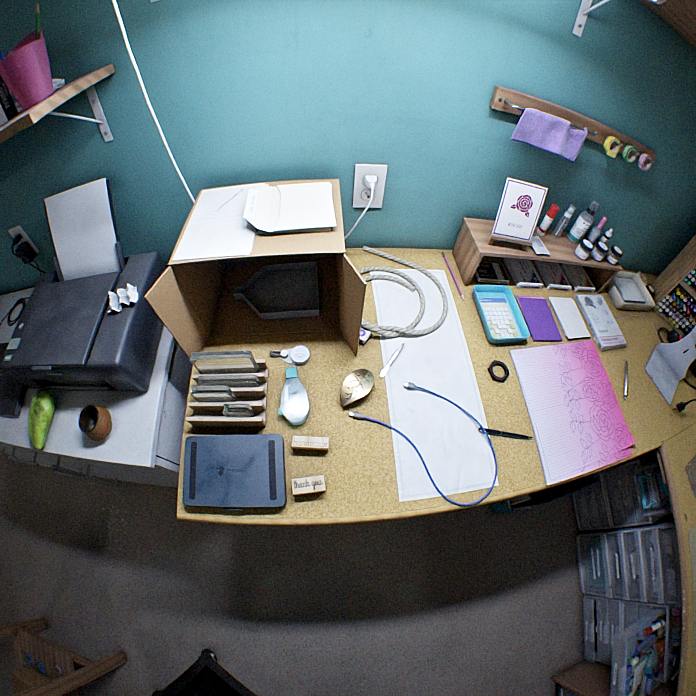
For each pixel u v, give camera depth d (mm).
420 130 528
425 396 605
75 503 1024
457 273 782
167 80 376
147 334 575
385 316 698
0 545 786
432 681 767
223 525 1086
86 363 461
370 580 1009
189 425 551
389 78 432
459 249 769
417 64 406
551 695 645
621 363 667
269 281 729
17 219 510
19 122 188
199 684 648
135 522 1037
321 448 525
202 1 266
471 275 725
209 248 470
